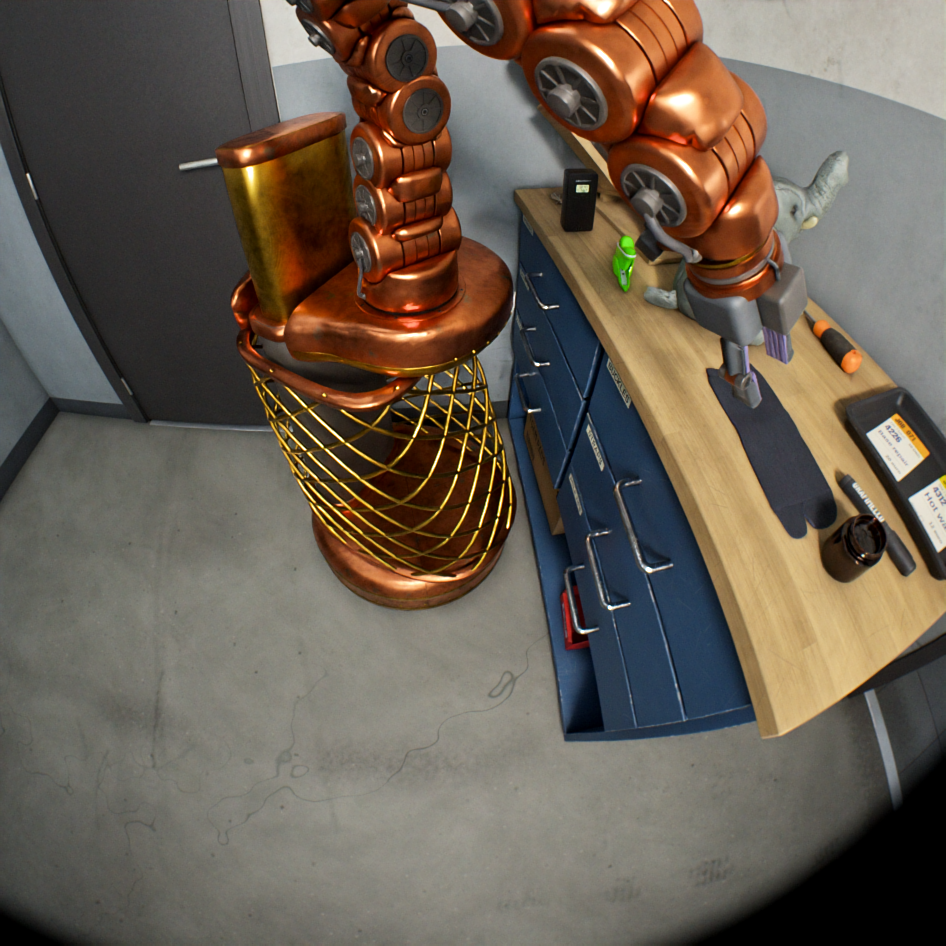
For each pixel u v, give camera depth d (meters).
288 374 0.694
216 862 0.282
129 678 0.706
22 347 1.465
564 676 0.639
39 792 0.312
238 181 0.610
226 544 1.126
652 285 0.599
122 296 1.285
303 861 0.315
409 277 0.591
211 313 1.296
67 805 0.311
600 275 0.644
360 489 1.045
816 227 0.481
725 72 0.153
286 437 0.981
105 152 1.037
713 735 0.405
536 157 1.004
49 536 1.087
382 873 0.290
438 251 0.623
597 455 0.574
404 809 0.441
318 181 0.699
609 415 0.539
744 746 0.338
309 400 0.815
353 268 0.769
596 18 0.156
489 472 1.086
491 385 1.395
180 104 0.972
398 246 0.587
